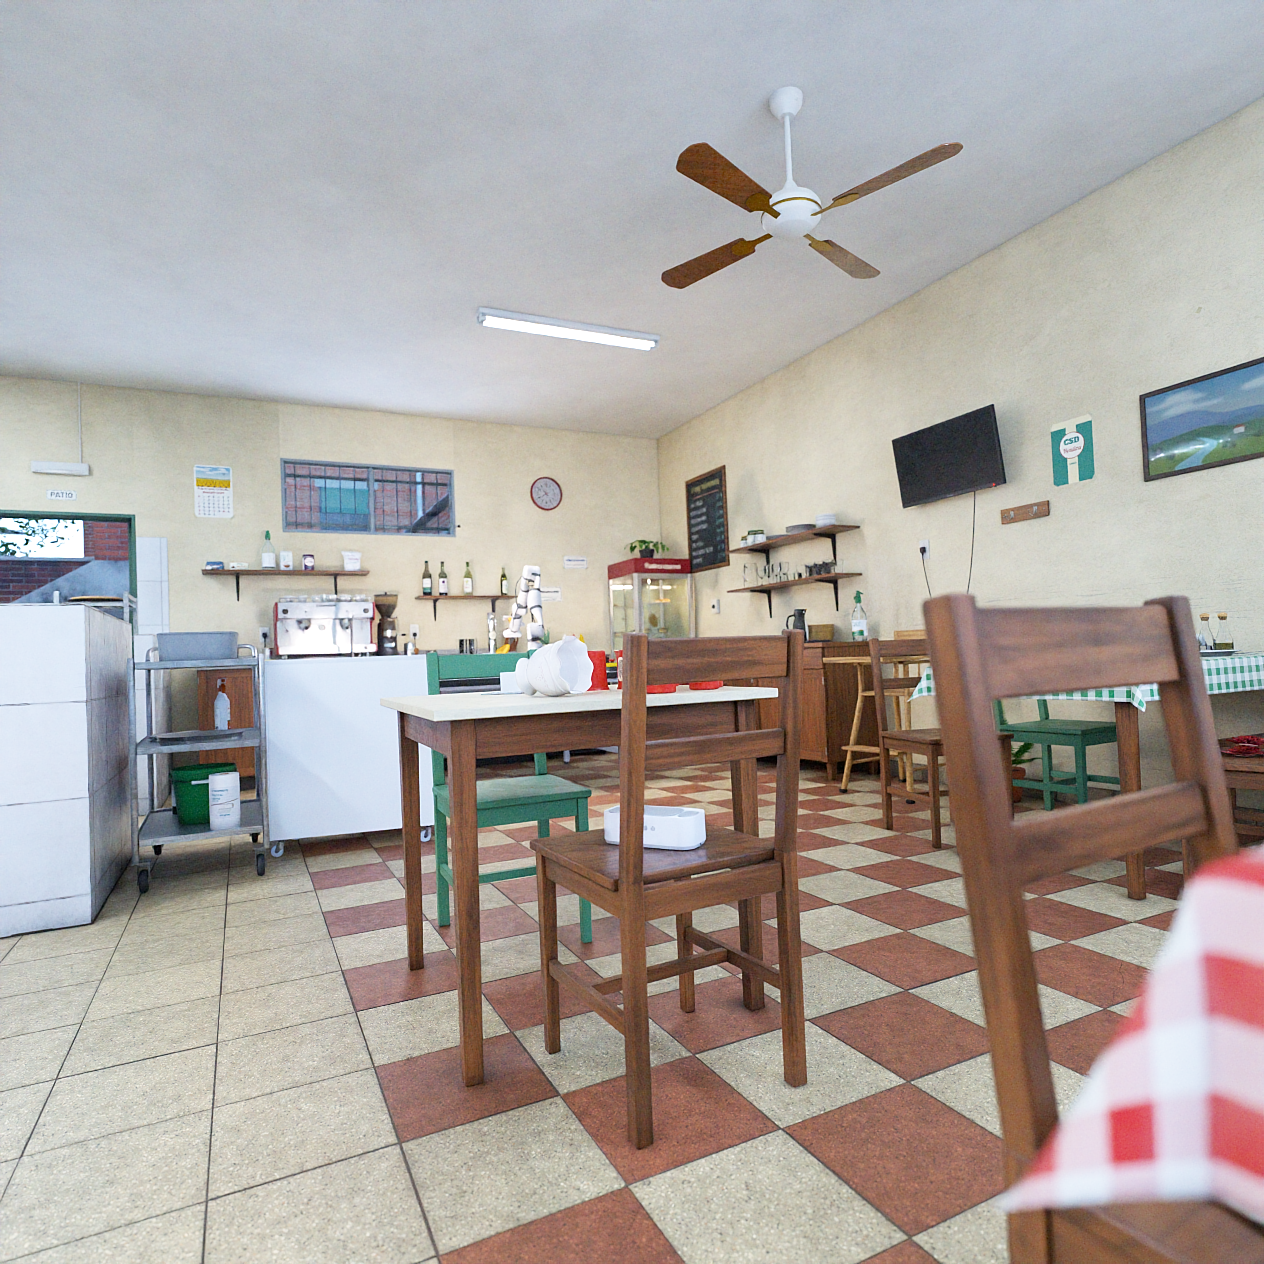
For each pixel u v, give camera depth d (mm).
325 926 2579
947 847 3259
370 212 3762
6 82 2854
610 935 2388
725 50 2841
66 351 5210
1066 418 3998
